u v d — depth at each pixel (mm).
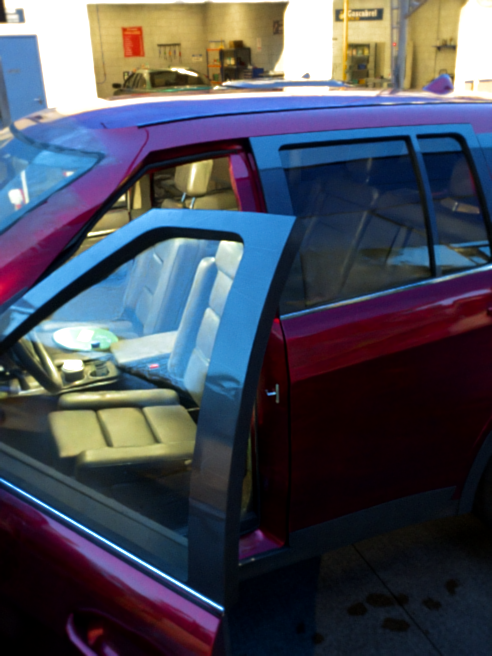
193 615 847
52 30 12236
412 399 2008
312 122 1878
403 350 1925
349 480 2038
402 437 2049
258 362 793
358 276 2884
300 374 1815
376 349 1892
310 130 1862
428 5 20951
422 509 2248
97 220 1638
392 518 2215
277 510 2038
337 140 1879
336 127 1893
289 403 1873
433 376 2010
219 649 958
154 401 2430
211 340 2238
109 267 986
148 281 2963
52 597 1038
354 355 1868
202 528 825
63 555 1010
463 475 2215
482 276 2004
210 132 1776
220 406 795
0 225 1591
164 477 2065
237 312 799
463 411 2104
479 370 2074
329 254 3132
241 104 1970
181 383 2587
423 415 2049
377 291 1898
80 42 12483
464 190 2432
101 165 1672
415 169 1967
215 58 19227
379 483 2107
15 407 2360
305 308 1822
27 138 1902
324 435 1922
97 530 986
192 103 2003
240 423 785
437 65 21041
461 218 2434
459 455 2166
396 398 1982
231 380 788
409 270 2610
